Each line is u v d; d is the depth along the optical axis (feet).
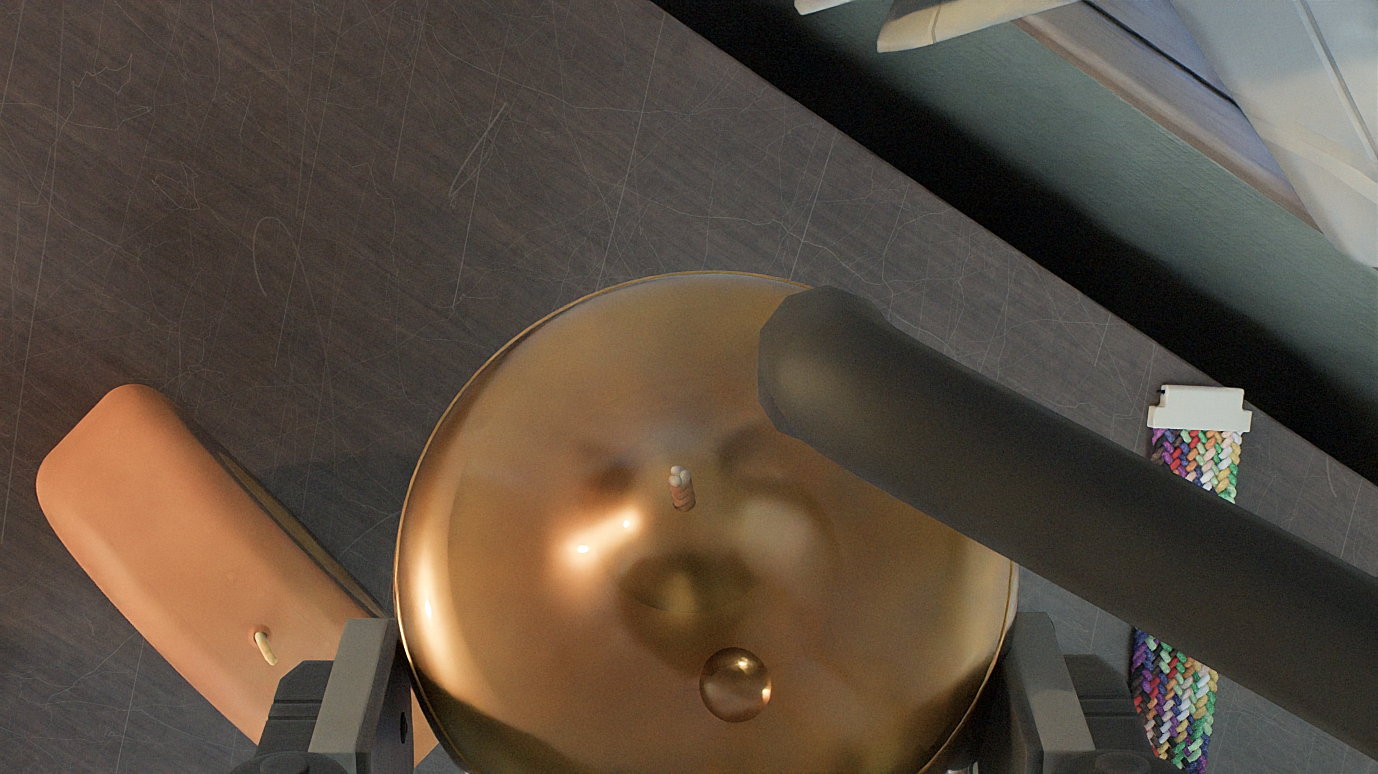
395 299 2.199
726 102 2.206
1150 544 0.334
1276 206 2.456
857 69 2.959
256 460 2.207
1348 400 3.106
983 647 0.857
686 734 0.847
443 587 0.885
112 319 2.173
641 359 0.890
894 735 0.845
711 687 0.850
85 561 1.876
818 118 2.218
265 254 2.179
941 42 2.610
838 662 0.845
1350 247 2.175
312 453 2.211
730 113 2.208
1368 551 2.341
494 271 2.205
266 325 2.189
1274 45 2.047
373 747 0.837
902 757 0.848
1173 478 0.340
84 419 1.980
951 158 3.117
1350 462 3.481
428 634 0.886
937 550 0.856
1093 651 2.326
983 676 0.859
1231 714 2.351
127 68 2.141
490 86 2.179
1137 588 0.336
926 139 3.098
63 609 2.207
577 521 0.862
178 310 2.178
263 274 2.182
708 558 0.832
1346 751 2.370
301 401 2.203
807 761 0.843
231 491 1.856
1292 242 2.549
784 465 0.855
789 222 2.229
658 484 0.838
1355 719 0.328
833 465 0.861
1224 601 0.330
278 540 1.847
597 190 2.205
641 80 2.194
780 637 0.844
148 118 2.150
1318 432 3.409
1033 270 2.262
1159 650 2.320
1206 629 0.333
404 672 0.933
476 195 2.193
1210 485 2.300
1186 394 2.282
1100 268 3.217
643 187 2.209
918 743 0.849
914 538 0.856
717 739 0.846
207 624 1.836
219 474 1.865
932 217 2.244
